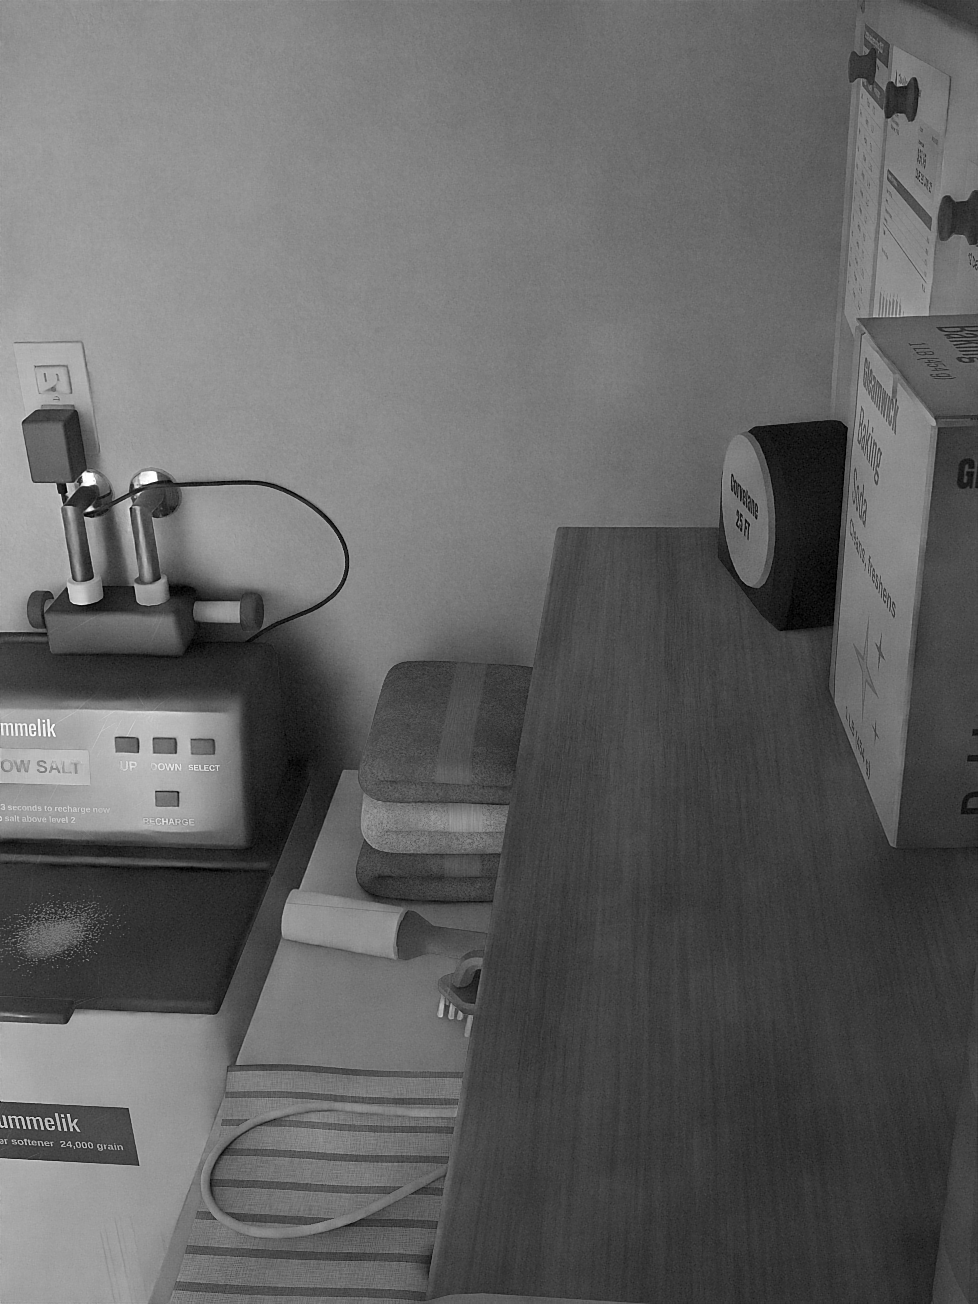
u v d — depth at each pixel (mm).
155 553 1496
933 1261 279
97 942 1360
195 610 1539
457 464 1476
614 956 362
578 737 457
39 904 1415
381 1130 1130
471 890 1372
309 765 1619
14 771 1479
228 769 1454
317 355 1441
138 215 1399
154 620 1494
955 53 766
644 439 1444
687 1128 311
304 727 1630
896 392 376
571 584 557
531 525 1496
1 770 1480
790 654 500
